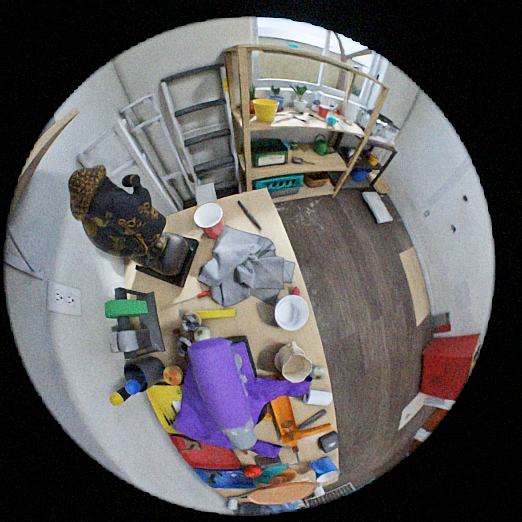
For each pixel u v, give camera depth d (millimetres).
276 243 480
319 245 1350
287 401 335
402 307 1135
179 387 362
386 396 858
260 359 390
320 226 1403
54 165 112
